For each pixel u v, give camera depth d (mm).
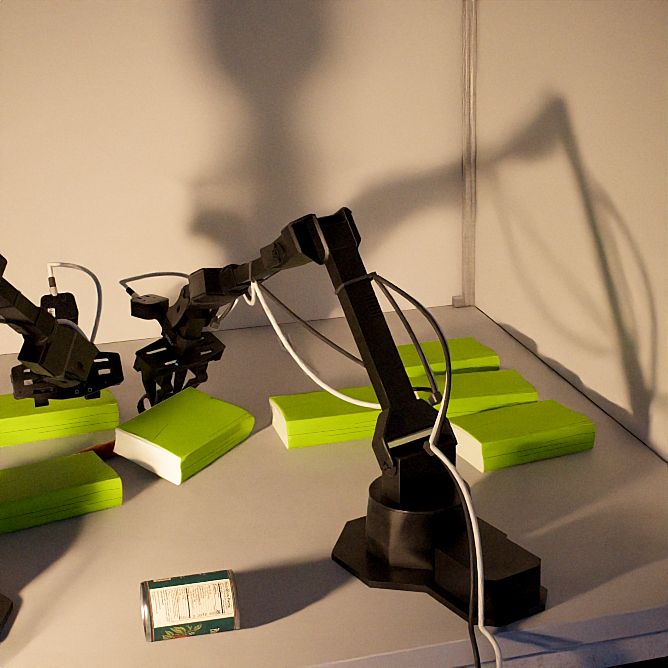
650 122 1860
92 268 2419
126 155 2373
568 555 1675
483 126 2467
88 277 2422
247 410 2146
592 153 2045
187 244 2450
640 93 1878
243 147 2422
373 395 2081
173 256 2451
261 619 1553
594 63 2005
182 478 1893
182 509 1823
